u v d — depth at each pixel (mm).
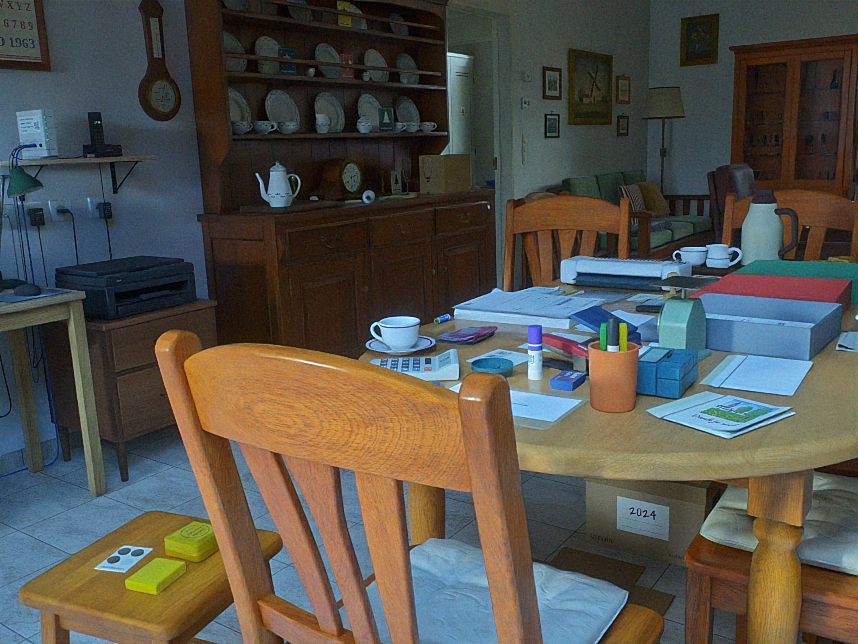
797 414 1164
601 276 2245
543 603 1206
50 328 3003
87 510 2712
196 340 951
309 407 791
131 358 2884
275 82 3897
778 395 1252
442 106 4880
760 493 1201
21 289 2612
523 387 1343
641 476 1036
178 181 3605
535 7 6114
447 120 4880
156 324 2957
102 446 3312
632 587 2115
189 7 3505
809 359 1432
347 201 3937
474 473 734
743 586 1344
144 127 3437
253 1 3822
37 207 3076
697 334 1470
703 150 7972
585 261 2258
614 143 7585
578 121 6840
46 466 3118
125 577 1388
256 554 1068
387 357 1570
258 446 867
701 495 2137
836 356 1457
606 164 7477
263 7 3876
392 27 4631
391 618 908
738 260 2369
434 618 1147
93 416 2774
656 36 8025
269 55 3911
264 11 3883
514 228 2964
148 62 3413
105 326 2782
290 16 4024
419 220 4260
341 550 891
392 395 742
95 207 3272
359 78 4494
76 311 2686
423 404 736
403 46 4789
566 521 2502
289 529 935
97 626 1346
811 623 1293
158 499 2778
